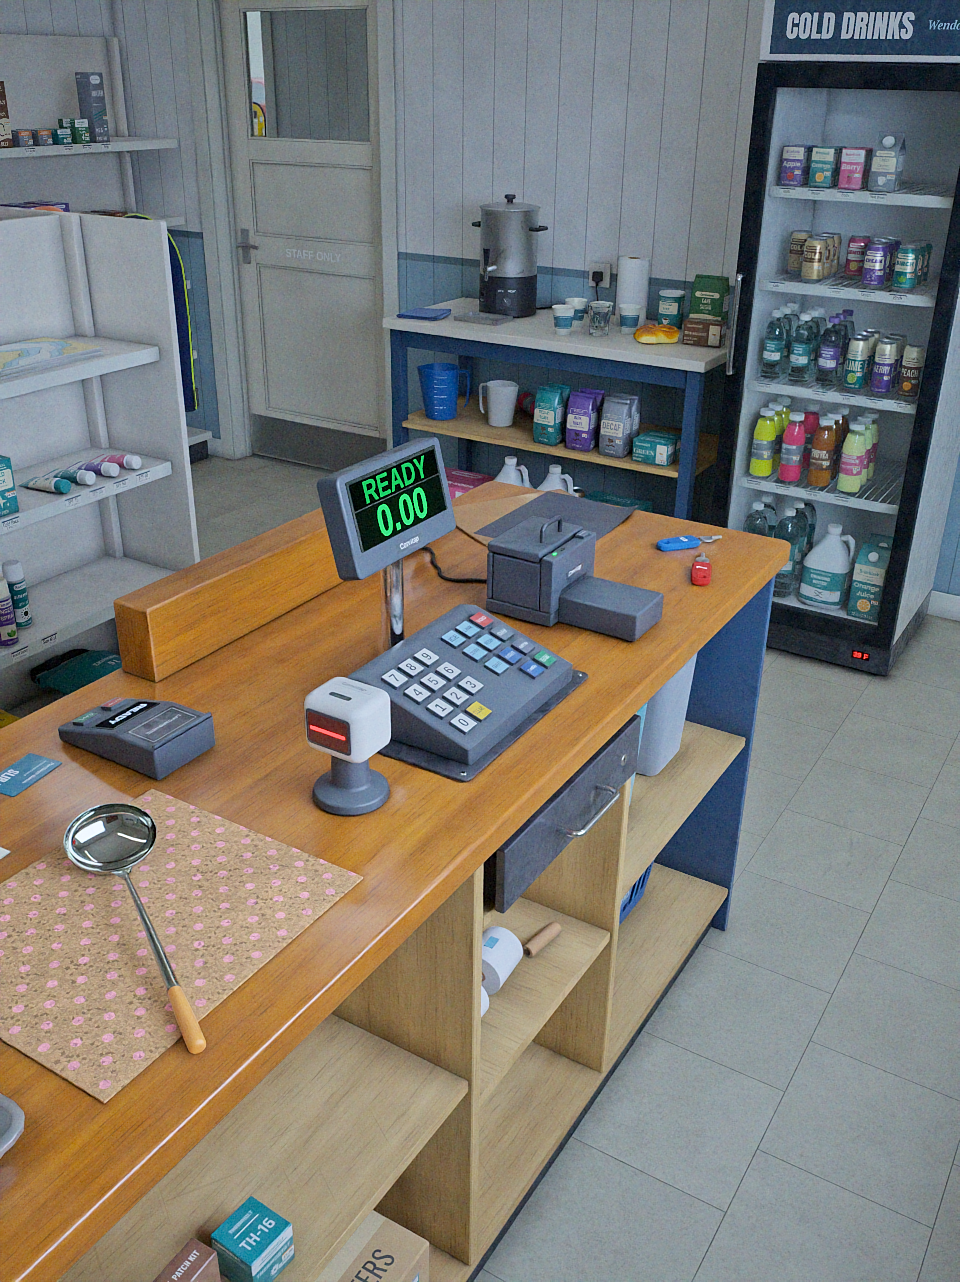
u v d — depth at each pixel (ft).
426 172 14.810
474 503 7.677
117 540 10.703
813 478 11.761
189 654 5.549
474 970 4.779
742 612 7.390
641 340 12.659
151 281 9.342
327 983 3.649
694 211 13.195
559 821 4.984
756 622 7.364
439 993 4.947
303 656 5.677
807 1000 7.818
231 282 17.478
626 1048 7.333
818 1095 7.085
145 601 5.326
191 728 4.749
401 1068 5.121
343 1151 4.720
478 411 14.818
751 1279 5.985
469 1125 5.185
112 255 9.463
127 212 16.143
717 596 6.389
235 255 17.361
